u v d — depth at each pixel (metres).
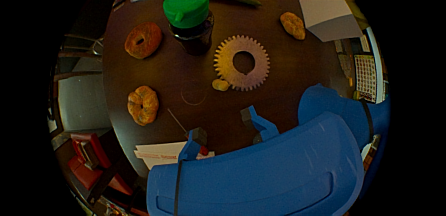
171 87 0.215
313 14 0.144
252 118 0.094
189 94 0.223
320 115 0.051
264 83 0.233
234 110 0.241
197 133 0.117
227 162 0.067
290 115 0.261
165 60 0.200
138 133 0.231
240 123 0.250
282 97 0.246
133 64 0.191
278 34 0.206
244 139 0.262
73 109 0.688
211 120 0.241
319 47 0.220
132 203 0.772
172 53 0.198
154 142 0.241
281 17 0.180
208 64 0.212
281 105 0.251
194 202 0.053
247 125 0.101
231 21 0.192
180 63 0.206
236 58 0.214
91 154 0.439
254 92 0.236
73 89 0.610
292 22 0.172
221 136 0.253
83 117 0.798
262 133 0.077
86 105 0.777
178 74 0.211
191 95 0.224
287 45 0.214
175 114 0.230
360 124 0.064
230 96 0.232
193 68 0.211
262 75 0.212
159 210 0.053
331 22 0.099
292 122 0.268
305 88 0.248
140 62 0.192
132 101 0.185
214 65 0.199
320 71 0.241
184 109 0.229
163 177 0.081
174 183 0.072
